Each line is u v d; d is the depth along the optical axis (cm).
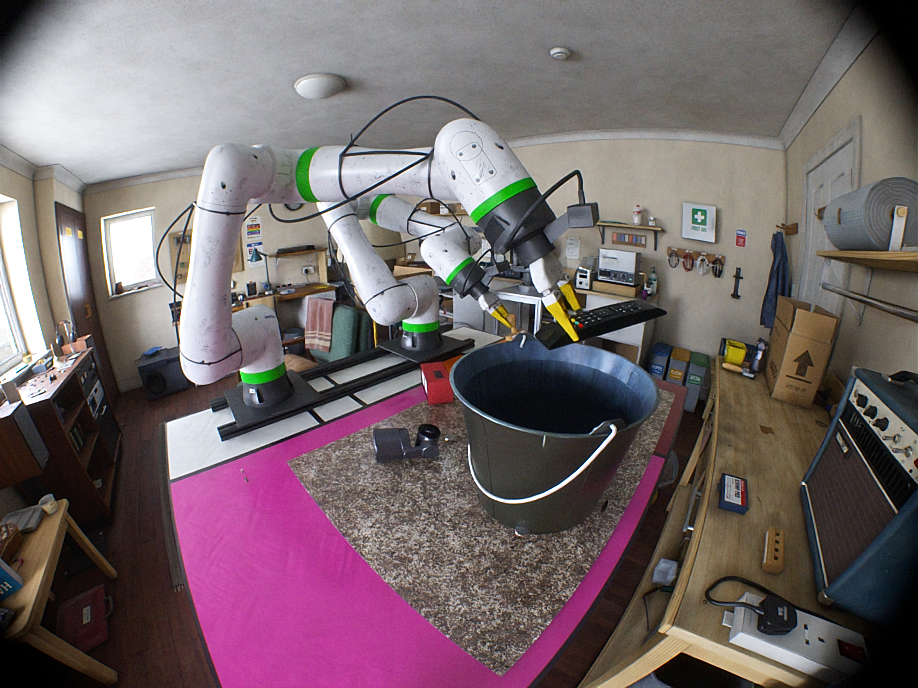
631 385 49.1
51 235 119.2
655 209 234.8
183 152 201.8
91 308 194.4
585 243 294.2
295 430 73.4
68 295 141.8
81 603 50.6
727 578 26.8
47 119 62.2
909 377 15.6
